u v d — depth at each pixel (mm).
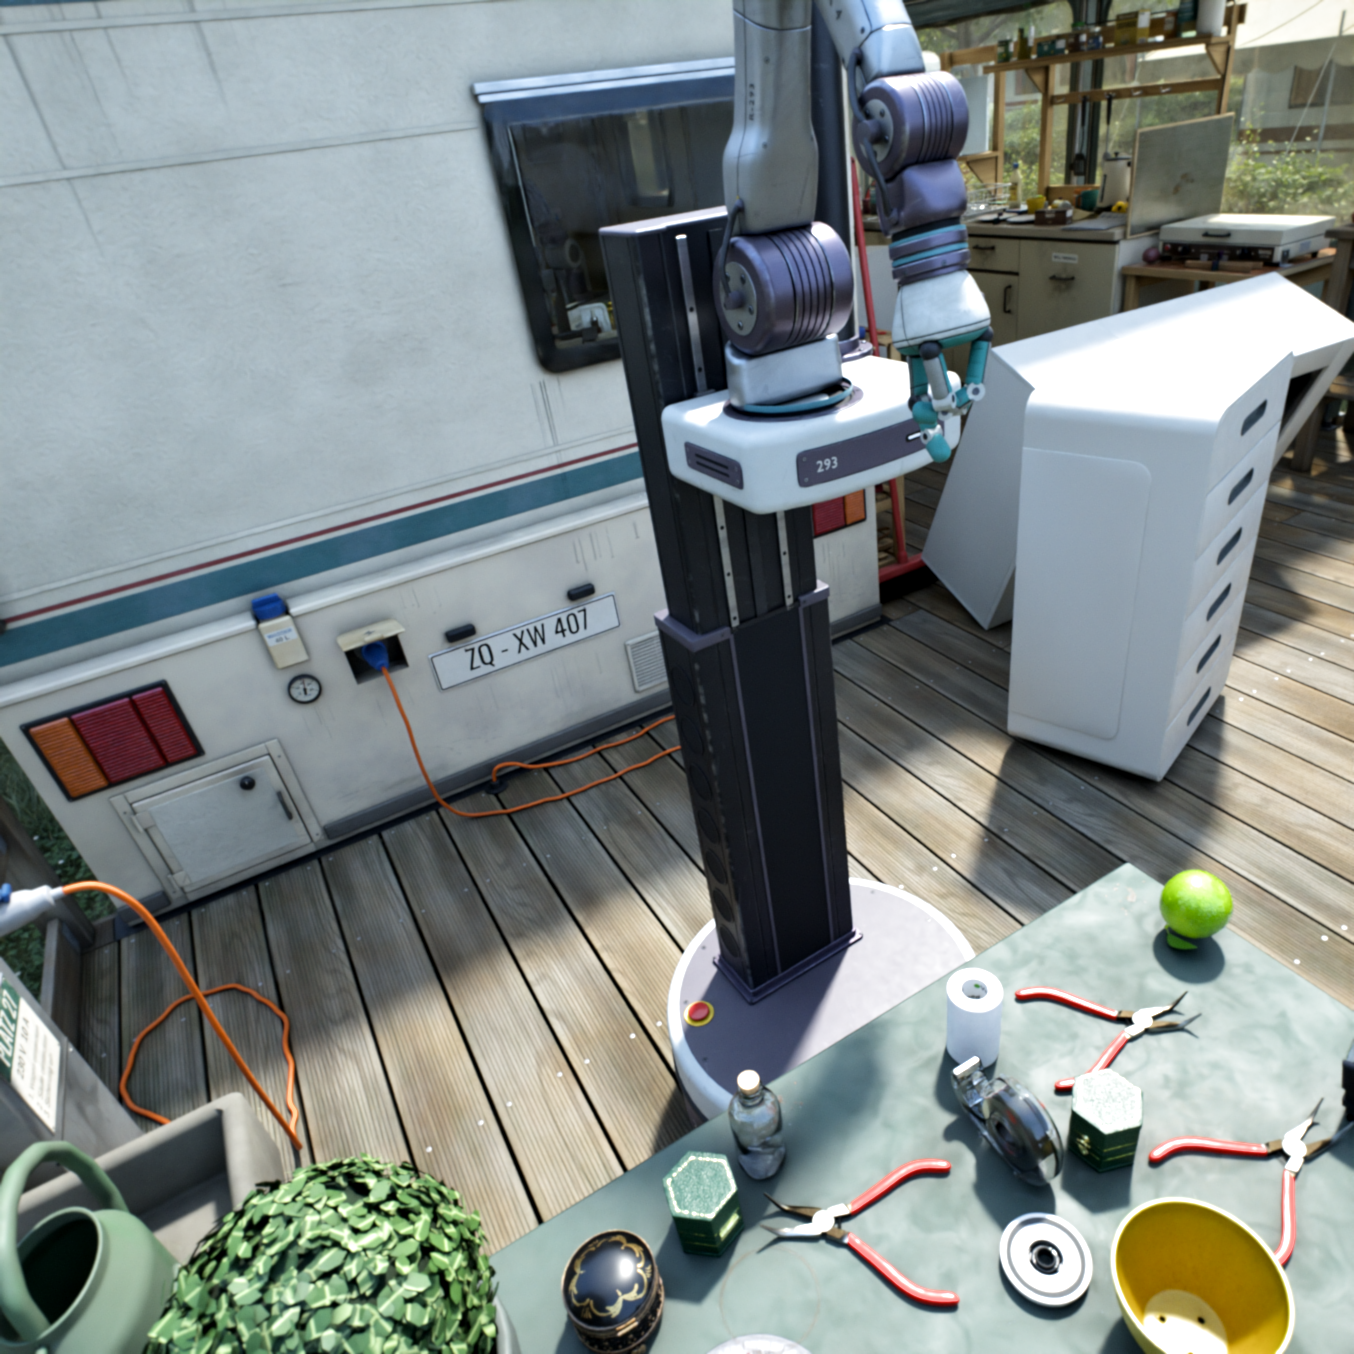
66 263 1664
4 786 3635
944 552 2913
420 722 2316
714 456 908
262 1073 1761
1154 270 3741
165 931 2126
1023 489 1978
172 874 2145
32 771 1912
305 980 1951
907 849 2085
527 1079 1686
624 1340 609
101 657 1938
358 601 2112
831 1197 697
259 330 1857
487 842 2271
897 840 2114
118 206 1668
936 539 2925
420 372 2044
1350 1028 768
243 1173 1134
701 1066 1389
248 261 1801
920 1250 659
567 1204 1481
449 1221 481
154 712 1974
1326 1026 772
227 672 2029
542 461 2271
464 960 1949
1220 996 808
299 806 2234
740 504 907
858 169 5886
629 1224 697
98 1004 1958
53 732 1890
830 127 941
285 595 2091
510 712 2437
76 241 1658
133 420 1811
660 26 2006
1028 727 2287
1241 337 2595
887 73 656
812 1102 765
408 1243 448
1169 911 838
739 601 1148
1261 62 6615
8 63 1524
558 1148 1564
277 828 2221
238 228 1771
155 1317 978
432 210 1927
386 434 2061
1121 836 2045
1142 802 2133
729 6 2061
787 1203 697
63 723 1893
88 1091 1389
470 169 1931
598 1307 602
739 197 819
